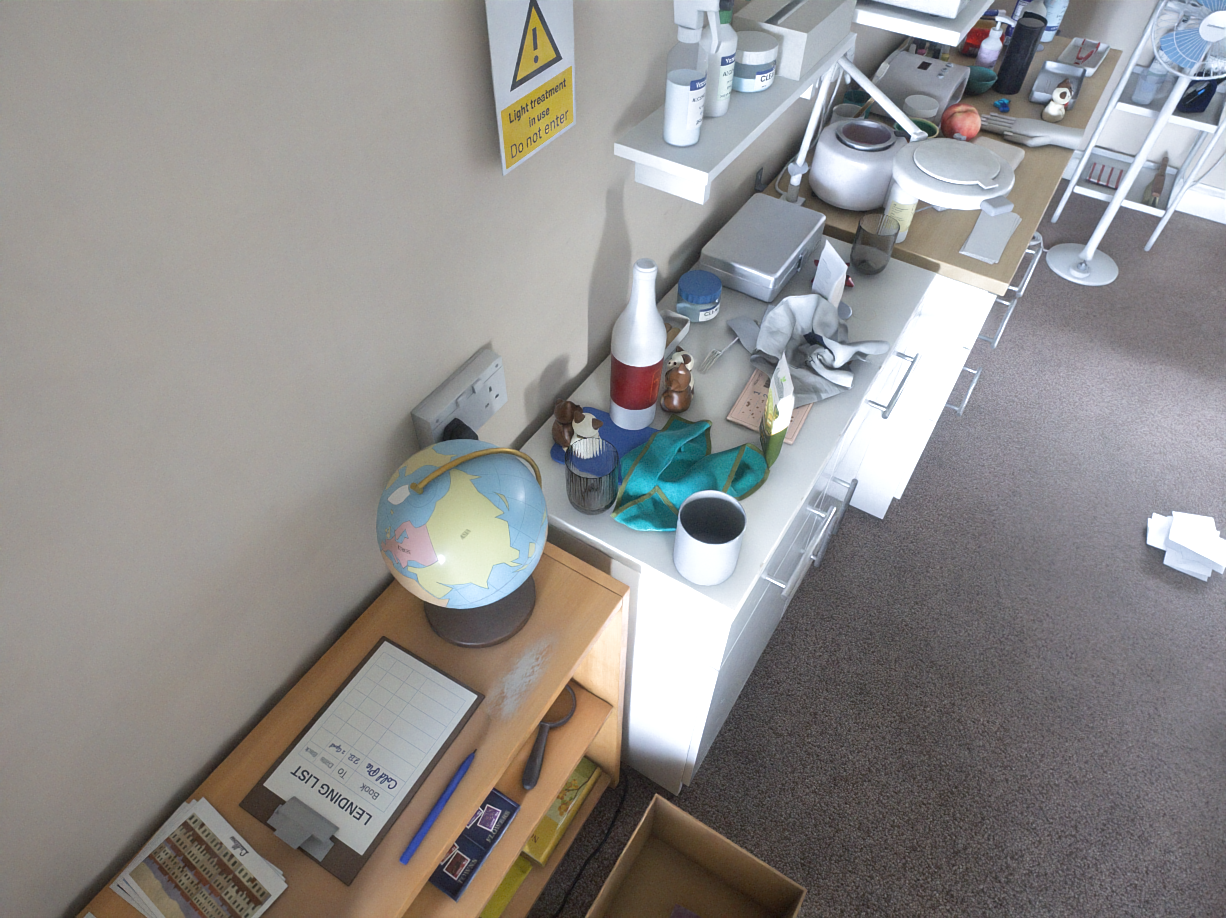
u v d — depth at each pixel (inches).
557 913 60.01
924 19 52.76
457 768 36.22
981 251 63.07
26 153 19.94
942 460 90.53
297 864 33.52
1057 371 100.59
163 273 24.52
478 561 33.38
